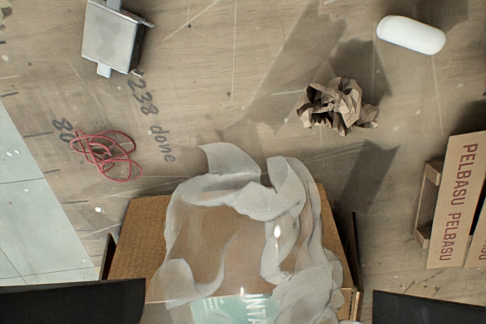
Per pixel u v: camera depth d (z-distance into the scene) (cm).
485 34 31.2
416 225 42.6
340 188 40.3
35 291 5.1
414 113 35.2
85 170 38.5
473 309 5.4
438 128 36.2
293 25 30.5
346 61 32.2
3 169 130.0
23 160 128.0
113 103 34.3
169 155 37.5
